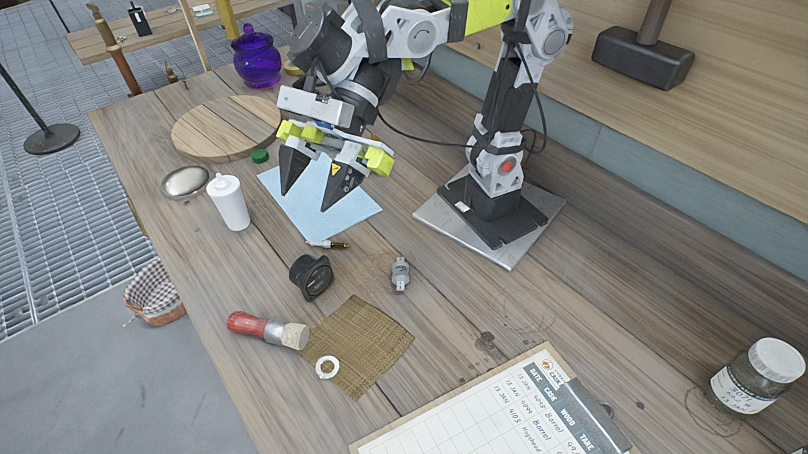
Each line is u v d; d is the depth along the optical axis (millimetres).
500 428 563
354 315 690
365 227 821
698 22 537
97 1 4207
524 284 720
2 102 2946
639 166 718
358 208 852
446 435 559
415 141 999
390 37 486
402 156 964
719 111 565
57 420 1477
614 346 639
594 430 550
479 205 783
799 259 592
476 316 682
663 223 698
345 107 463
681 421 565
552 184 852
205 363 1598
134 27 2589
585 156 795
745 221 625
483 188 763
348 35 494
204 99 1160
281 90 494
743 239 639
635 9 588
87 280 1906
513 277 730
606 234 787
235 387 619
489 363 629
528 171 883
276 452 558
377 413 587
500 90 648
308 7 1313
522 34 565
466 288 718
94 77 3148
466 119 968
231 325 655
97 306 1787
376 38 470
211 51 3369
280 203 870
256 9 2736
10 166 2461
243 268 765
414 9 485
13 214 2184
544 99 808
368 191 889
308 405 597
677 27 558
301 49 470
